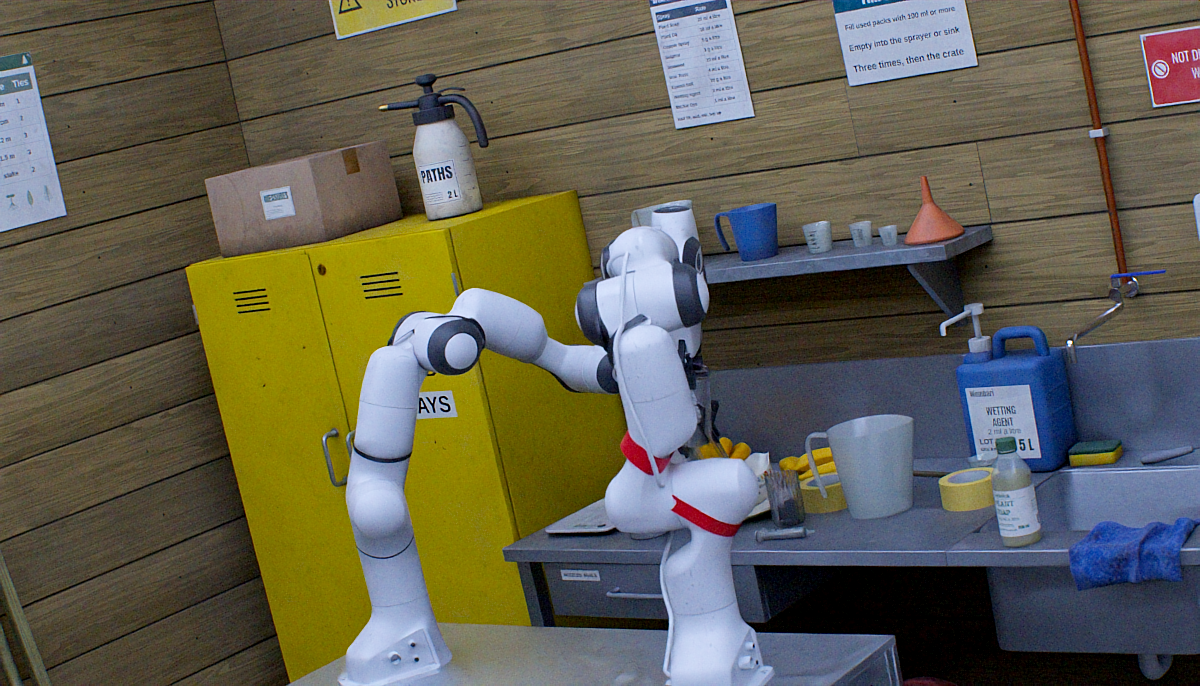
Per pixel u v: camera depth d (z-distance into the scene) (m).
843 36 3.821
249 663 4.919
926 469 3.847
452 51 4.493
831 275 3.992
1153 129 3.459
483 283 4.102
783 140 3.982
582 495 4.302
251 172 4.467
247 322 4.499
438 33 4.507
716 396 4.239
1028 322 3.728
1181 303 3.511
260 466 4.605
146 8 4.803
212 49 4.966
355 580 4.490
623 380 3.036
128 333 4.701
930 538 3.359
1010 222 3.700
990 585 3.353
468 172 4.286
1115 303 3.521
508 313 3.612
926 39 3.706
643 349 3.015
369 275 4.197
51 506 4.485
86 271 4.614
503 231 4.162
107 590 4.592
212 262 4.558
